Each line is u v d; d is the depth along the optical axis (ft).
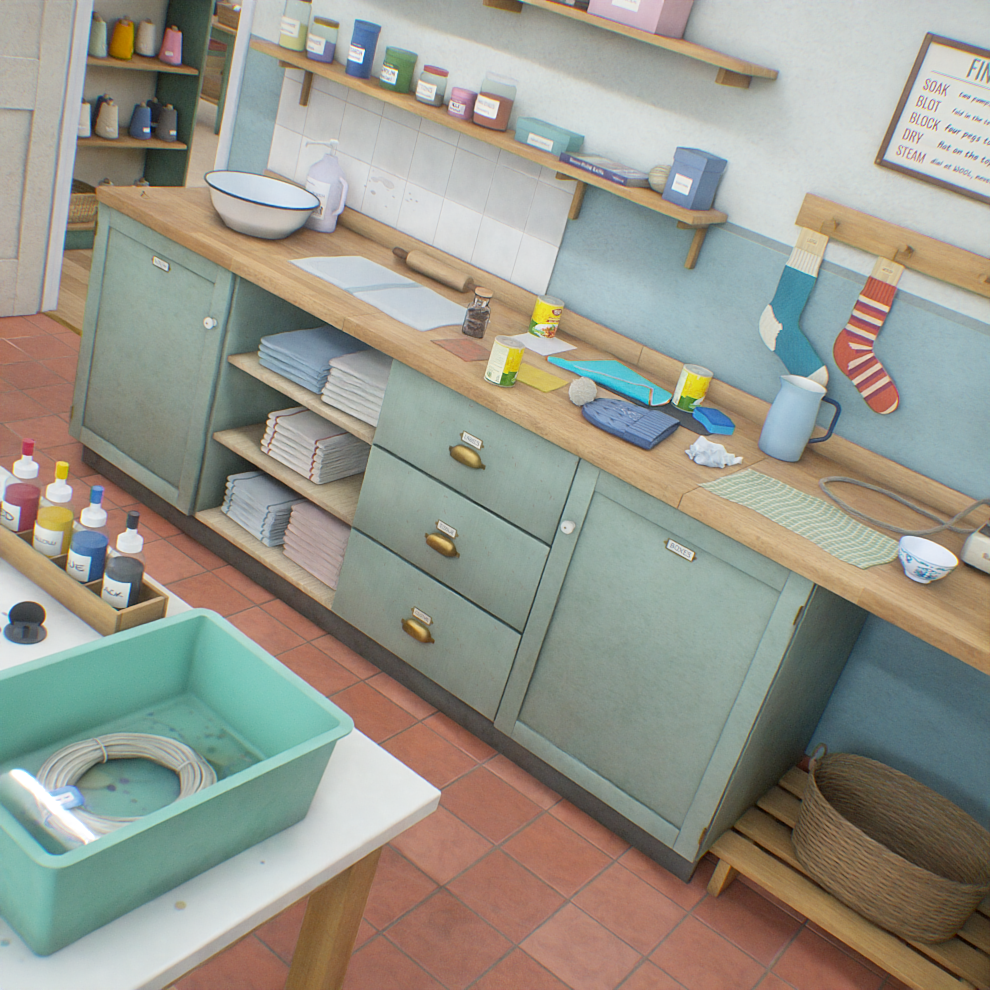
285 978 7.581
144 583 5.879
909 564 8.086
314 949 5.550
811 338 9.970
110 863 4.008
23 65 14.366
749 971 8.704
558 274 11.268
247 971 7.554
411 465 9.966
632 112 10.511
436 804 5.333
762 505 8.653
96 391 12.220
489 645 9.814
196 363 11.256
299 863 4.717
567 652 9.396
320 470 10.941
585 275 11.101
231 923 4.367
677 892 9.260
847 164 9.524
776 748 9.573
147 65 18.381
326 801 5.074
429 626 10.158
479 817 9.429
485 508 9.604
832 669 9.934
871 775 9.723
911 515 9.293
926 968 8.639
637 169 10.589
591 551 9.081
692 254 10.336
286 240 11.549
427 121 11.758
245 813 4.524
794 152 9.751
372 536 10.340
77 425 12.473
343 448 11.069
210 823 4.366
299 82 12.612
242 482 11.650
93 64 17.635
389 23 11.835
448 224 11.851
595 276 11.042
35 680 4.587
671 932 8.858
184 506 11.721
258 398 11.697
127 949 4.146
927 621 7.630
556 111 10.946
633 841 9.591
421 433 9.797
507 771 10.040
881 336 9.631
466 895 8.644
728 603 8.490
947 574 8.079
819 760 9.489
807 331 9.978
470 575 9.787
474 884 8.764
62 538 5.951
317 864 4.737
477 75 11.361
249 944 7.746
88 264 18.474
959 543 9.024
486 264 11.681
